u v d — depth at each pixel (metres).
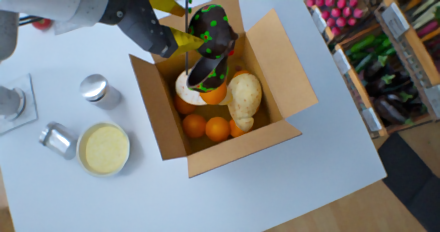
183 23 0.642
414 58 0.874
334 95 0.851
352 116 0.837
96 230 0.768
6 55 0.254
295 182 0.796
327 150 0.815
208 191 0.792
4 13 0.235
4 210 1.603
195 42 0.376
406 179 1.609
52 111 0.845
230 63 0.867
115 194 0.791
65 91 0.859
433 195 1.566
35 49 0.893
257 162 0.809
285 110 0.649
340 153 0.813
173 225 0.772
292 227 1.588
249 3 0.922
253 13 0.913
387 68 1.306
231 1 0.642
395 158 1.638
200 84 0.439
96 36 0.900
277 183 0.796
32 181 0.798
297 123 0.833
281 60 0.636
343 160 0.809
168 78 0.816
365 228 1.581
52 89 0.861
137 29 0.292
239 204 0.784
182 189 0.793
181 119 0.829
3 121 0.829
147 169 0.806
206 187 0.794
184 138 0.734
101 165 0.761
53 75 0.871
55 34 0.899
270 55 0.658
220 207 0.782
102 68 0.875
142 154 0.815
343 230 1.581
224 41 0.413
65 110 0.845
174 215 0.778
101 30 0.904
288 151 0.815
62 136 0.749
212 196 0.789
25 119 0.830
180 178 0.800
